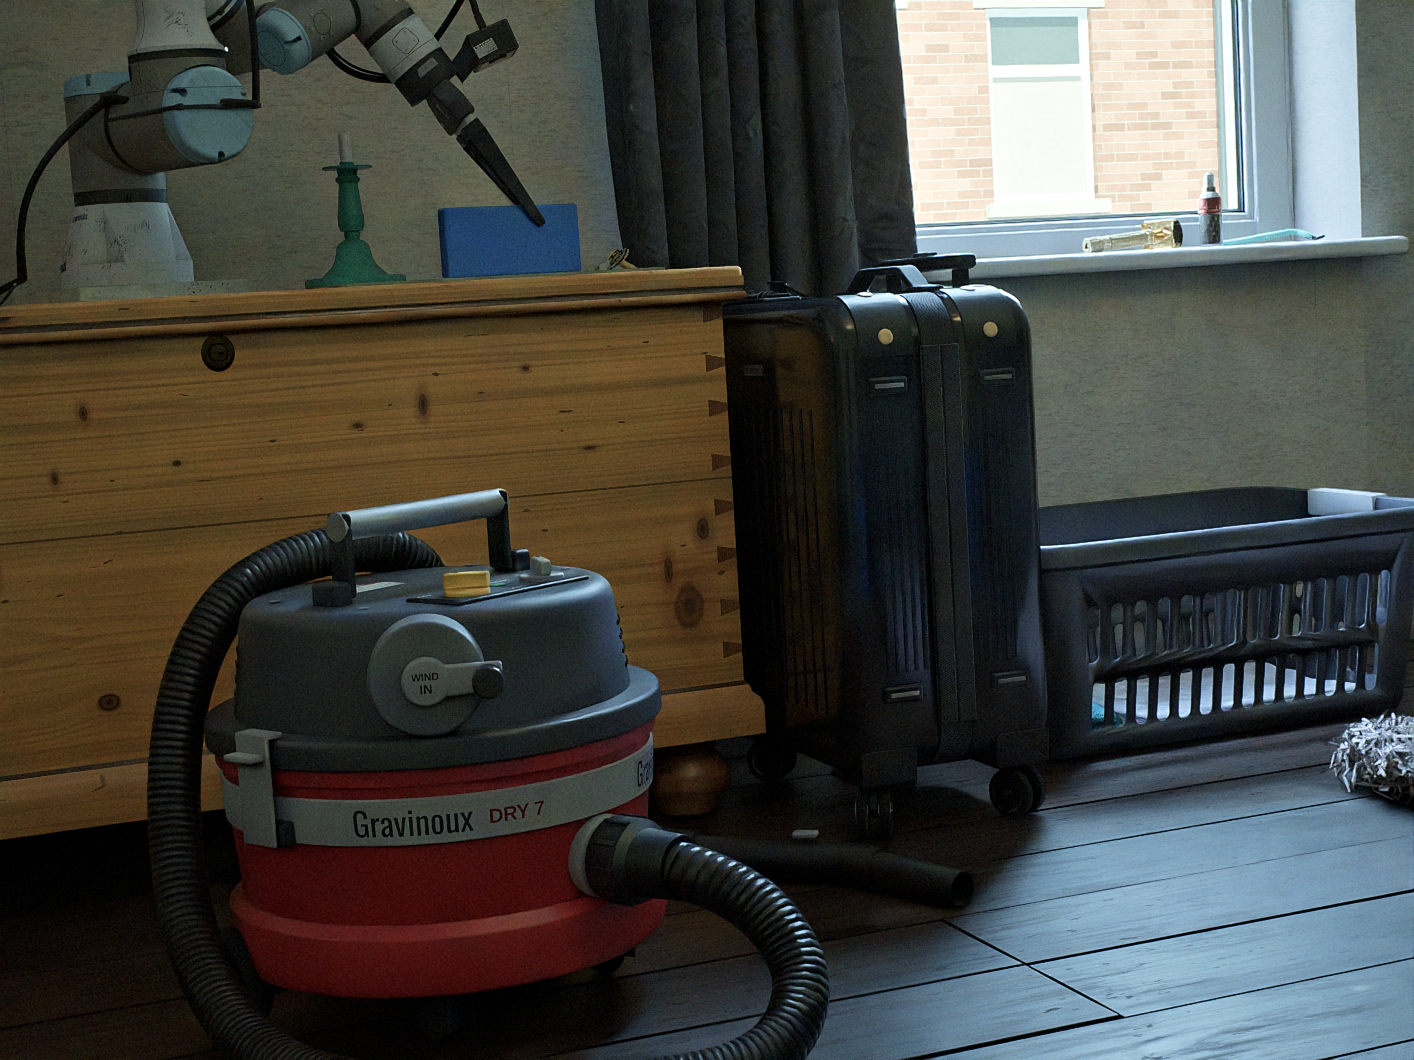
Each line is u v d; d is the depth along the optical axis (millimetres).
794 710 2128
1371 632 2459
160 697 1618
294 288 2373
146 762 1958
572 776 1524
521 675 1514
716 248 2432
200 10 1979
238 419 1967
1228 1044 1446
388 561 1740
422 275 2425
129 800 1943
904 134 2503
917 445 2006
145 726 1958
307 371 1987
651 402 2113
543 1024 1575
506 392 2058
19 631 1911
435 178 2422
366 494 2016
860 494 1990
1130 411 2781
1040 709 2080
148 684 1956
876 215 2508
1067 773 2279
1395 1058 1402
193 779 1605
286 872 1529
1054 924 1742
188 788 1598
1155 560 2313
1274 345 2855
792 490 2080
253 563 1666
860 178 2507
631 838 1511
